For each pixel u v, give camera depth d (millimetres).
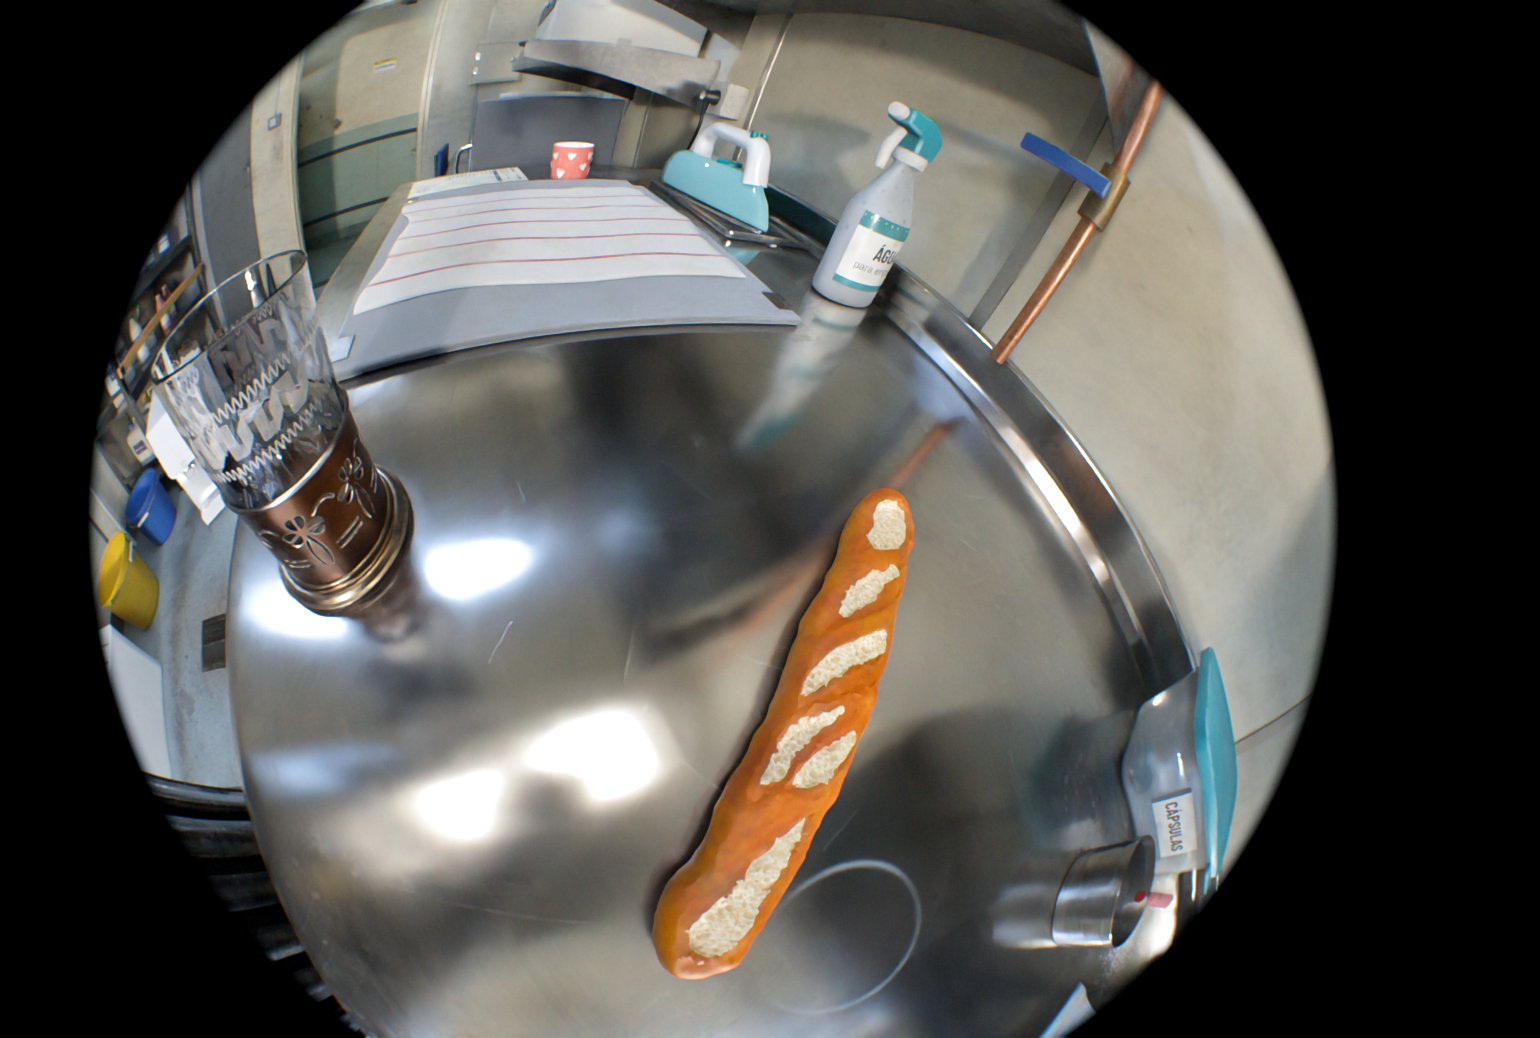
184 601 533
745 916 90
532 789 117
